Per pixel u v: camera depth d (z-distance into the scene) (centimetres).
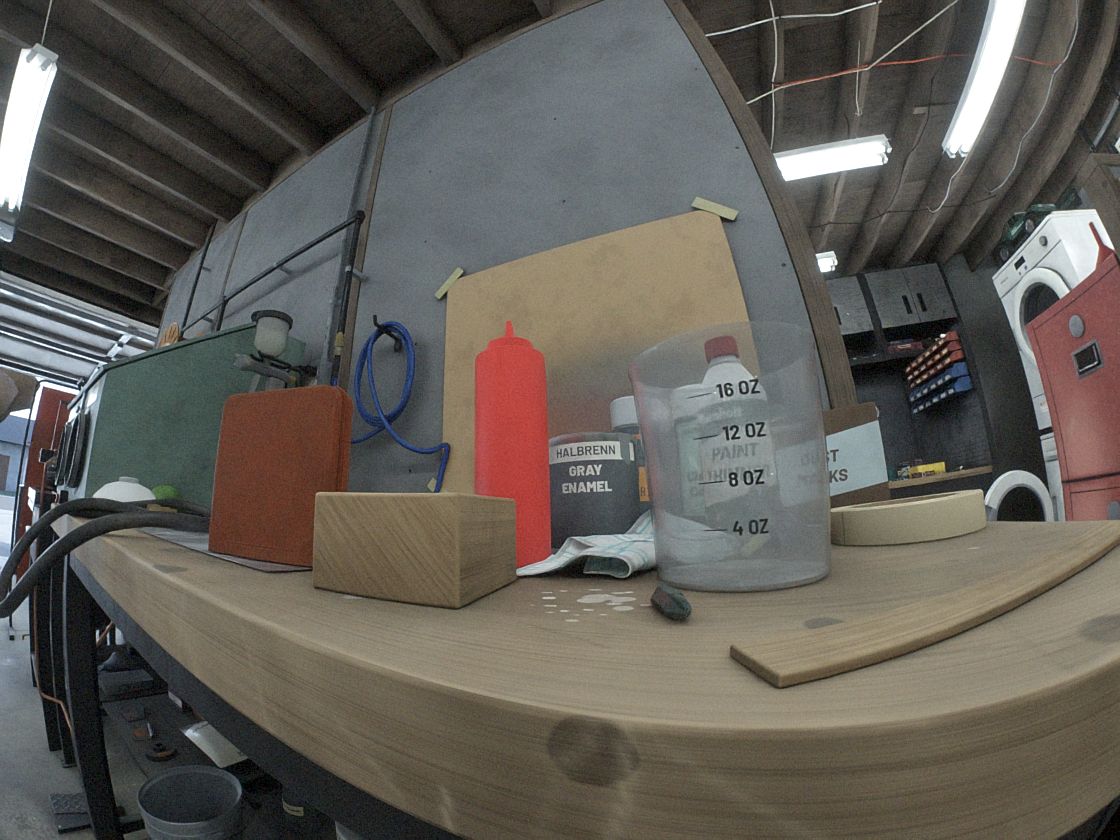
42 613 81.6
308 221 146.8
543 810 5.8
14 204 134.6
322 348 118.6
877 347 228.5
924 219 177.7
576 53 97.3
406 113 132.7
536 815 5.8
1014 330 130.6
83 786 36.0
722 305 63.5
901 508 17.3
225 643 11.8
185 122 143.1
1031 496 156.8
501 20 123.5
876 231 193.8
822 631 7.2
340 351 102.9
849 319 236.5
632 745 5.5
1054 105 71.1
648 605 13.4
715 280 65.0
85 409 75.6
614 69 88.7
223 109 149.5
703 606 12.6
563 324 78.4
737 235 65.2
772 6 90.5
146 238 221.1
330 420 23.8
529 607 14.6
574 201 85.0
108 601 30.6
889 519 17.8
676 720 5.4
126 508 36.1
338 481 23.7
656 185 75.7
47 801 47.3
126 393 69.3
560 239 84.5
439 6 117.2
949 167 136.2
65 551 22.2
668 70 80.3
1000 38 53.3
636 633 10.4
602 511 31.0
